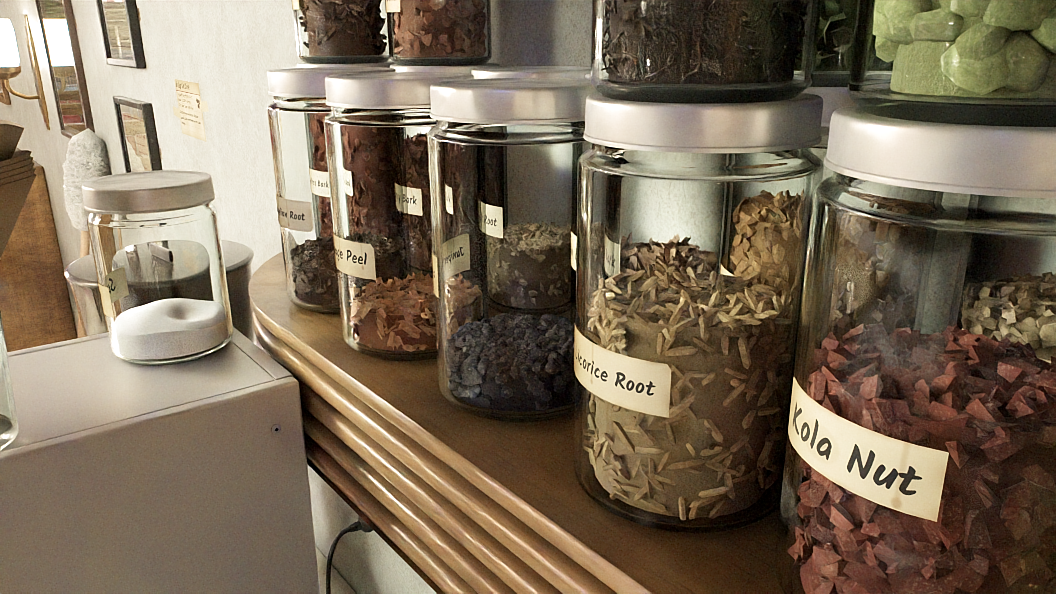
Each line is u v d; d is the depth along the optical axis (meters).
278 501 0.556
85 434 0.471
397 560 1.137
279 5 1.077
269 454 0.543
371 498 0.512
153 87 1.675
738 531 0.332
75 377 0.551
